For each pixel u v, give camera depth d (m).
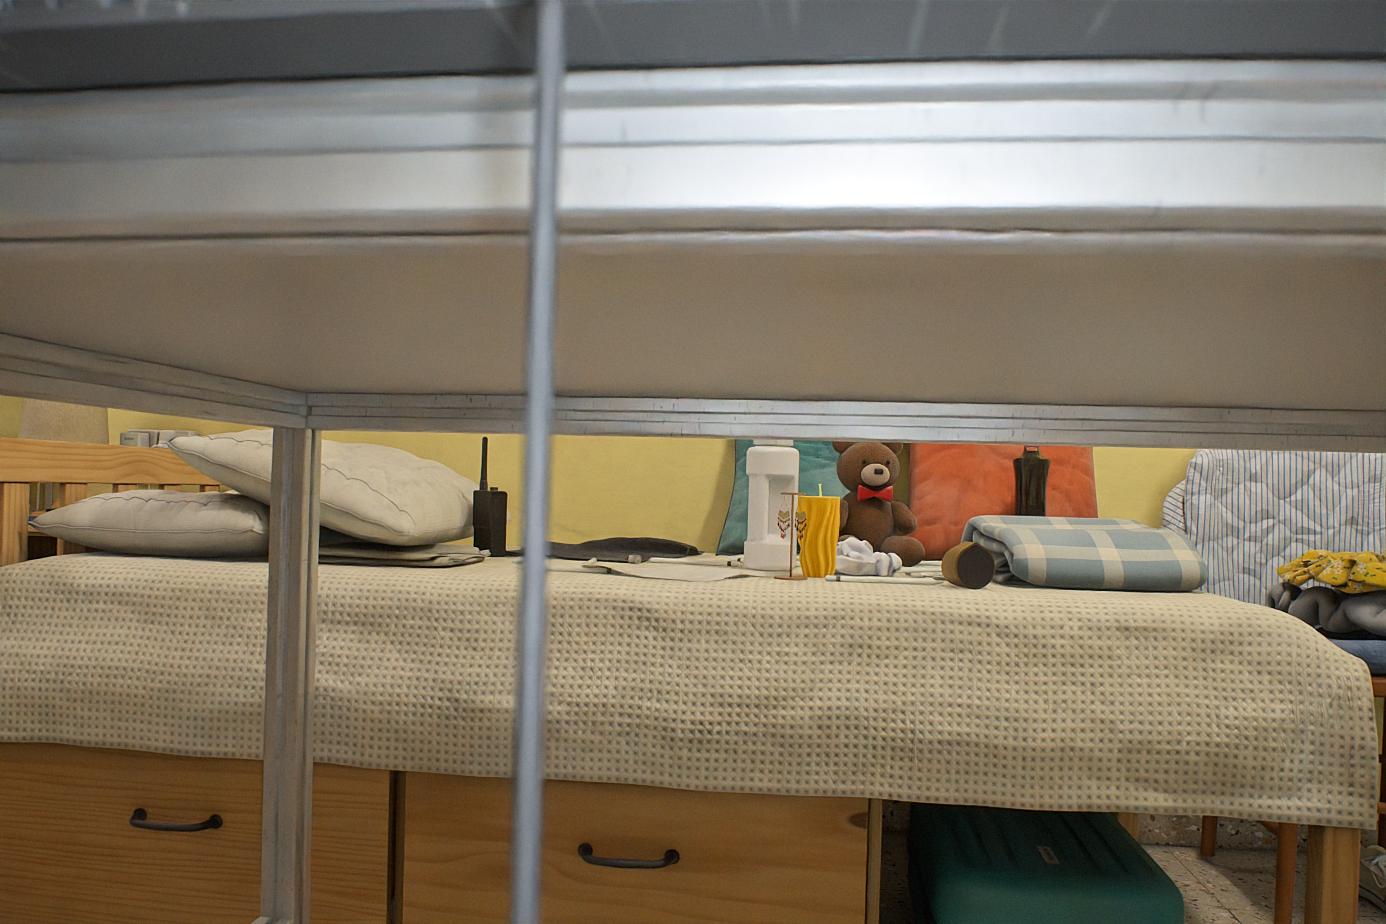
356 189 0.239
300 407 1.231
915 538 1.970
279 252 0.279
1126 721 1.339
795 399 1.155
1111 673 1.364
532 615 0.150
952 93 0.225
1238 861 2.156
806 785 1.382
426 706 1.446
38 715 1.517
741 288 0.533
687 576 1.604
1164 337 0.648
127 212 0.246
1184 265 0.450
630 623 1.454
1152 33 0.196
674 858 1.430
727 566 1.876
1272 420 1.090
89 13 0.203
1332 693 1.300
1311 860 1.341
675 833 1.440
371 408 1.230
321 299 0.597
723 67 0.228
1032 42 0.202
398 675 1.461
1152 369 0.805
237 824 1.517
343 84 0.240
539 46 0.152
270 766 1.229
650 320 0.643
